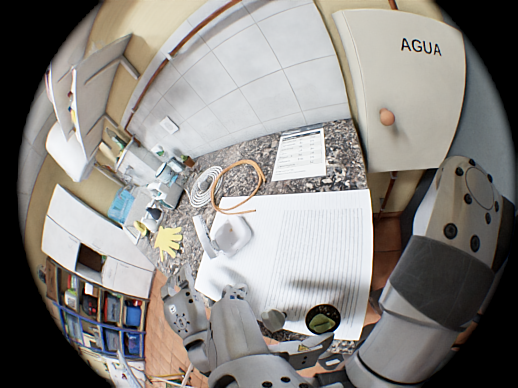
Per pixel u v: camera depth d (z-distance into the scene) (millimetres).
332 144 391
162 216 637
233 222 377
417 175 506
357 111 388
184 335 138
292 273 269
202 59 320
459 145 180
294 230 317
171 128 592
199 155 762
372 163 377
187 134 630
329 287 223
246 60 321
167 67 335
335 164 354
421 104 177
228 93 426
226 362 51
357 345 182
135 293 1351
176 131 621
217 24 223
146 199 1305
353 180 310
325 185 339
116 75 319
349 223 268
